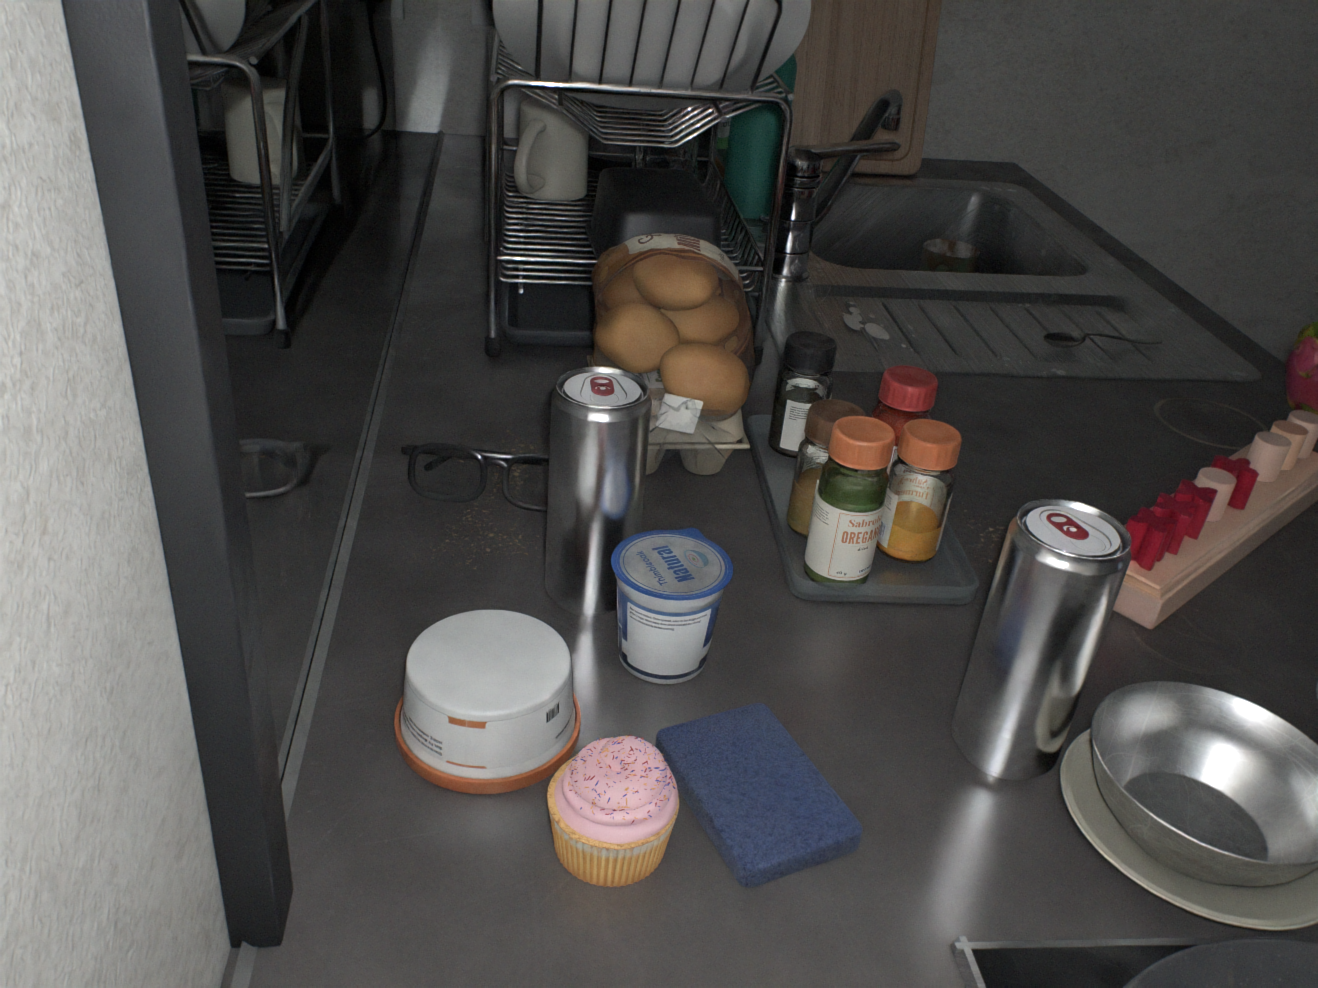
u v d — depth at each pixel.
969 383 1.039
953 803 0.588
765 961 0.498
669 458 0.874
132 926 0.359
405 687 0.574
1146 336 1.190
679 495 0.828
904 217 1.608
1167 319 1.214
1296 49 1.707
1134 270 1.352
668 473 0.854
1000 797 0.594
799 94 1.570
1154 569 0.739
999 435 0.953
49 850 0.293
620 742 0.526
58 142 0.290
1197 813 0.585
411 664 0.573
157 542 0.374
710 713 0.630
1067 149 1.752
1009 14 1.639
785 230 1.193
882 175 1.631
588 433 0.623
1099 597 0.537
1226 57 1.703
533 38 0.868
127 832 0.351
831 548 0.716
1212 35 1.684
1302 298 1.929
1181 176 1.793
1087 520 0.558
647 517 0.799
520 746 0.562
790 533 0.796
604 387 0.640
